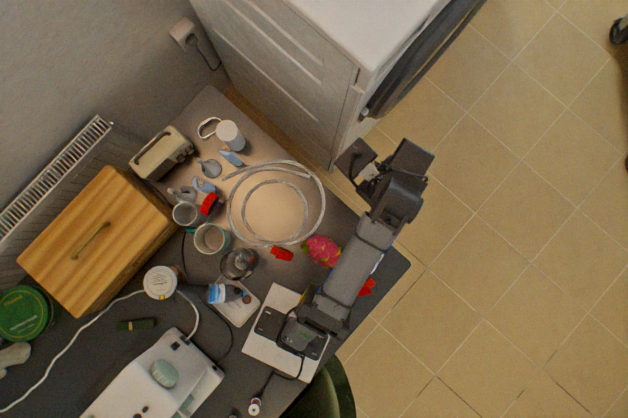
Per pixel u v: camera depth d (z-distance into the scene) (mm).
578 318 1793
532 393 1767
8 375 1068
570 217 1828
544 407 1763
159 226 975
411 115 1861
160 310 1082
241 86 1658
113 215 976
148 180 1109
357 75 696
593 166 1845
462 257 1811
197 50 1320
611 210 1830
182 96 1591
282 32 788
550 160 1847
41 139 1127
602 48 1890
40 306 1022
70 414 1061
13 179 1154
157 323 1080
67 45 965
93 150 1190
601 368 1777
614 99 1870
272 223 1101
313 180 1111
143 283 1024
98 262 968
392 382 1769
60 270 966
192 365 966
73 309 959
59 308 1071
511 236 1820
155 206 985
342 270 631
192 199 1084
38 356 1072
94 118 1185
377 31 636
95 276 965
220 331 1079
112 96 1241
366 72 648
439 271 1806
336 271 637
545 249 1815
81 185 1271
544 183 1839
